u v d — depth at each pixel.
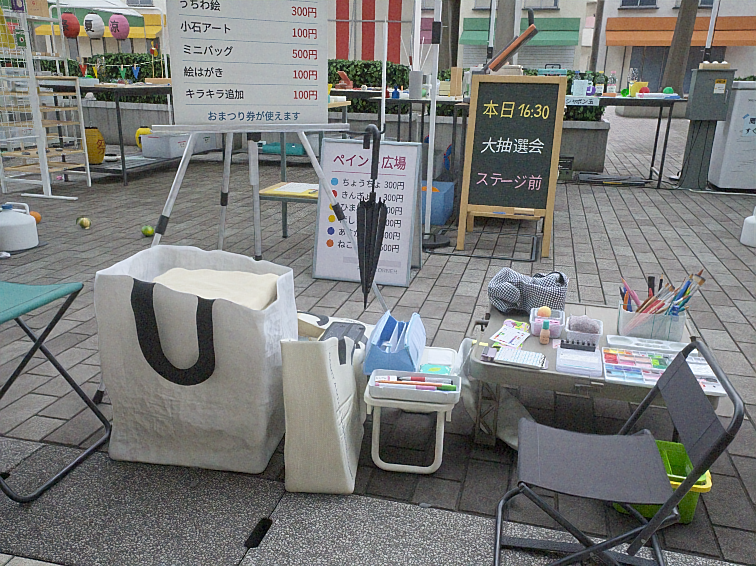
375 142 1.872
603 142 6.240
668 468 1.371
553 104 3.266
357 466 1.521
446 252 3.369
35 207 4.149
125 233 3.577
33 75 4.221
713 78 5.108
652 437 1.263
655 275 3.061
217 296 1.489
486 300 2.663
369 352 1.535
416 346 1.546
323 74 1.837
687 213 4.484
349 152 2.821
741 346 2.271
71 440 1.603
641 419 1.767
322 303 2.580
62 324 2.309
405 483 1.463
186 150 1.771
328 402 1.358
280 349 1.476
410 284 2.850
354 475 1.463
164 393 1.467
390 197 2.791
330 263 2.867
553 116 3.269
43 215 3.940
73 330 2.260
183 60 1.661
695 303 2.692
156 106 7.207
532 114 3.290
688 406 1.114
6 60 6.744
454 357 1.673
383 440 1.631
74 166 4.746
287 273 1.639
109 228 3.677
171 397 1.465
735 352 2.221
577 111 6.272
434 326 2.375
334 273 2.865
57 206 4.199
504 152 3.331
